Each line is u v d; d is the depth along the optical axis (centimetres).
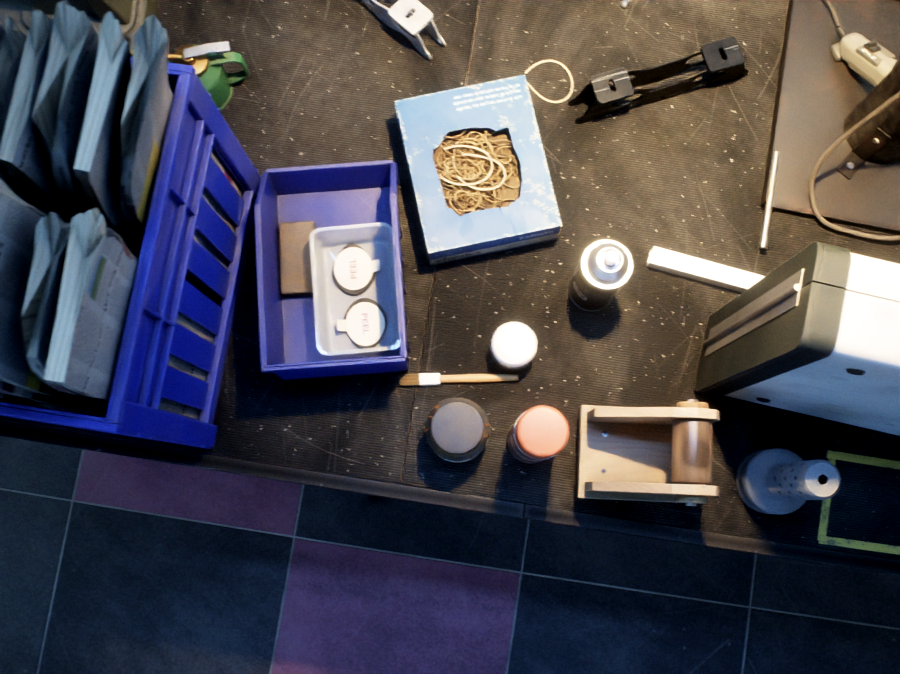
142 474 208.3
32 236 81.1
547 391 132.2
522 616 203.3
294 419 131.8
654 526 129.4
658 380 132.4
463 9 140.9
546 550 205.4
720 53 135.4
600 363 132.8
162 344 105.8
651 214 136.0
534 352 127.5
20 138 82.7
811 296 90.7
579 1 141.0
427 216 128.7
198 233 115.4
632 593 203.9
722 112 138.3
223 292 127.0
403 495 130.2
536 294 134.3
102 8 130.2
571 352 133.0
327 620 203.4
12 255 77.7
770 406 131.7
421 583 204.5
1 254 75.3
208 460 131.1
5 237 75.4
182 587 204.6
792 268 98.4
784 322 96.9
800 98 136.9
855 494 129.8
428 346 133.3
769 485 122.3
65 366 73.8
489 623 203.1
